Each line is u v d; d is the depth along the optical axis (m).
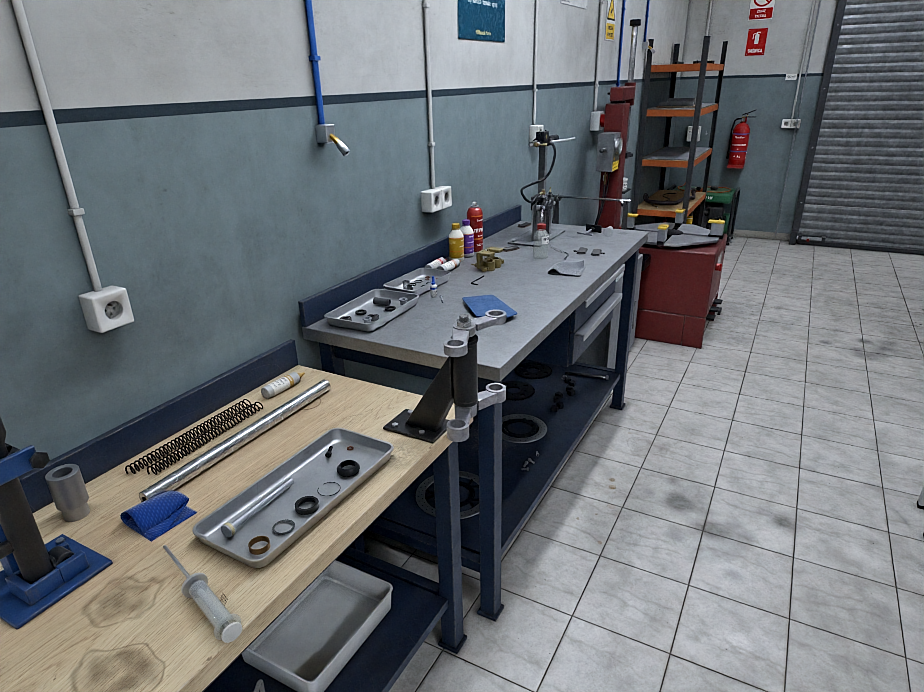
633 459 2.692
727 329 4.023
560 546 2.205
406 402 1.566
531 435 2.523
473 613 1.939
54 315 1.196
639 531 2.267
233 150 1.498
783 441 2.791
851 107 5.377
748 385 3.298
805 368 3.467
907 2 4.965
